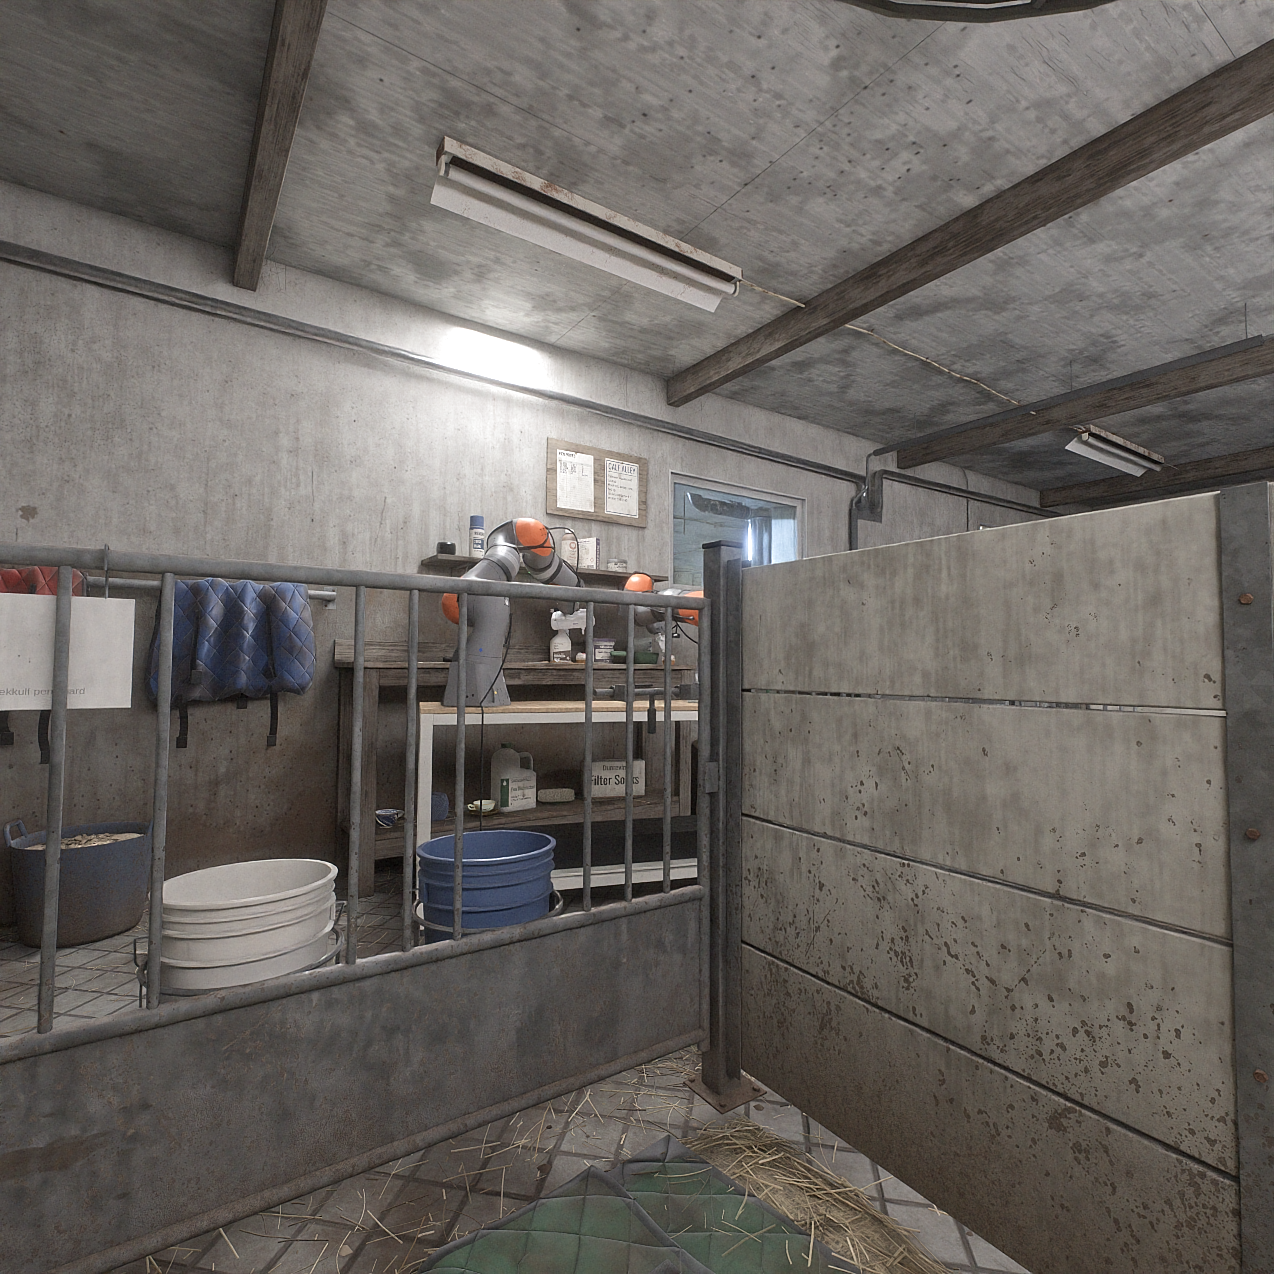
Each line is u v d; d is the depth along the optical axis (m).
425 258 2.725
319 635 2.805
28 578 2.196
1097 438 4.635
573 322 3.224
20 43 1.791
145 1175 0.869
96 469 2.417
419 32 1.751
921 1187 1.021
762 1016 1.298
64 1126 0.827
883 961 1.088
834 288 2.890
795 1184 1.045
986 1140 0.944
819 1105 1.181
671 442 3.862
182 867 2.520
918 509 5.163
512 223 2.358
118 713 2.429
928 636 1.041
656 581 3.571
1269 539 0.718
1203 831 0.761
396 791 2.956
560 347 3.477
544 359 3.427
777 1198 1.009
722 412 4.085
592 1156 1.198
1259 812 0.717
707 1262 0.883
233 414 2.659
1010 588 0.942
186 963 0.965
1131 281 2.845
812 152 2.148
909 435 4.752
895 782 1.081
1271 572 0.720
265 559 2.705
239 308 2.607
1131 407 3.836
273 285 2.752
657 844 2.485
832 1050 1.162
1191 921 0.767
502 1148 1.217
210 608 2.444
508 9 1.688
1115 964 0.825
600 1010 1.247
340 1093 1.000
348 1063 1.007
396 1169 1.164
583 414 3.544
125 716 2.440
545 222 2.392
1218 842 0.750
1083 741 0.863
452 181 2.199
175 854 2.509
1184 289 2.902
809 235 2.561
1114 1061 0.823
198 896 1.137
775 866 1.284
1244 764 0.728
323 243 2.633
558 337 3.373
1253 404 4.151
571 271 2.807
